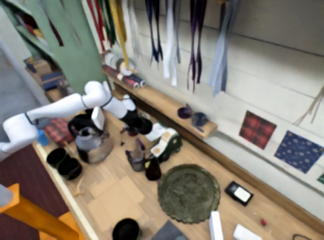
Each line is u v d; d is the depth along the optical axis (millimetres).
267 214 858
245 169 940
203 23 642
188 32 710
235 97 719
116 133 1283
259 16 506
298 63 499
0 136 2694
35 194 2033
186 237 824
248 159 892
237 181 976
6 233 1790
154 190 986
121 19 904
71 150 1185
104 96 757
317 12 417
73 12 1237
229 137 905
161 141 1083
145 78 1141
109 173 1080
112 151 1183
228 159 987
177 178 1018
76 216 934
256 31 532
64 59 1341
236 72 653
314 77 490
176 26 677
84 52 1410
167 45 708
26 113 714
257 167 877
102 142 1115
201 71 709
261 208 878
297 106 564
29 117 728
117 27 904
